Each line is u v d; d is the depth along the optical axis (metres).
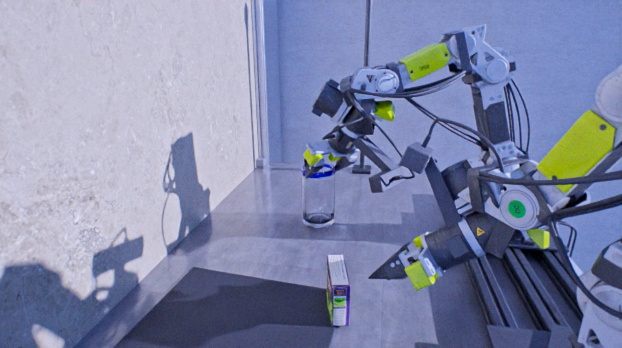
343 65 1.565
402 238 0.804
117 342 0.524
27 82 0.425
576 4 1.332
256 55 1.178
